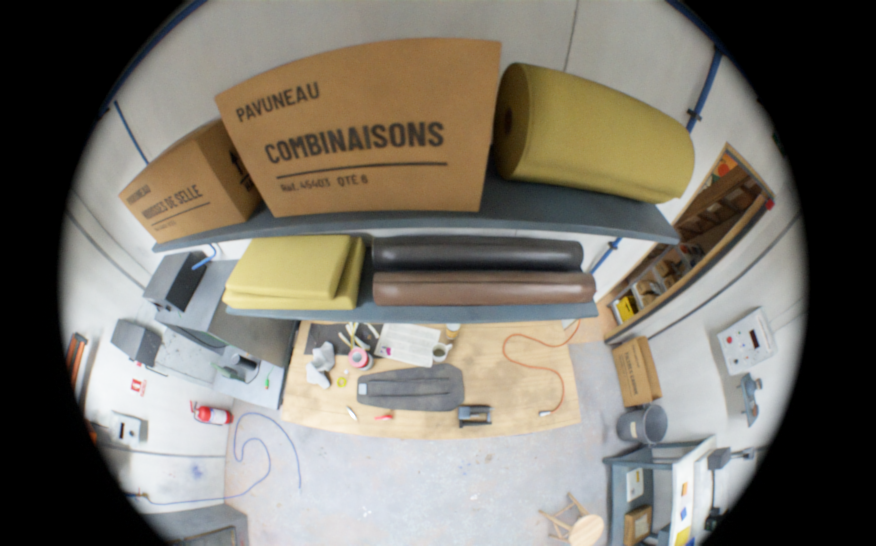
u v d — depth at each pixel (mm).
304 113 189
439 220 309
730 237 643
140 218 243
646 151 217
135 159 290
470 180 269
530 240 640
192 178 224
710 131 262
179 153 182
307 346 1154
